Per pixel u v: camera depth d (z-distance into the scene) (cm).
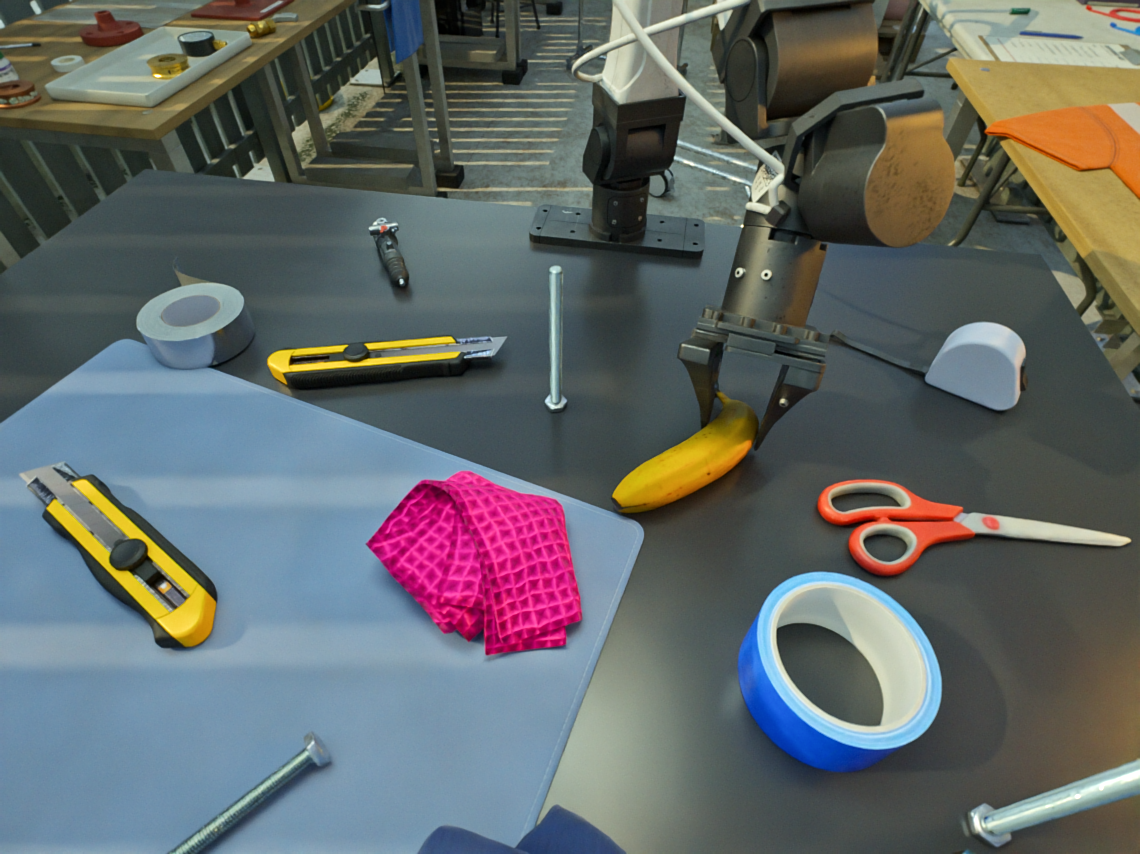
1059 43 142.8
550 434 49.8
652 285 63.7
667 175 238.3
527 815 31.6
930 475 47.0
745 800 32.4
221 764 33.1
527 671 36.6
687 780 33.0
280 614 38.9
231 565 41.3
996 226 230.5
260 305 61.2
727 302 40.7
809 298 39.1
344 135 247.9
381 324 59.3
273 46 123.7
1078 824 31.7
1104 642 38.2
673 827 31.6
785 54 33.3
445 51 319.5
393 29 162.8
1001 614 39.5
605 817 31.9
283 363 52.8
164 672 36.4
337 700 35.4
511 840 30.9
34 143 154.7
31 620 38.6
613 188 63.6
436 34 212.6
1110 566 41.8
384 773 32.9
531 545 38.2
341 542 42.5
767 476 47.0
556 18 407.4
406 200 75.6
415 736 34.1
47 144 158.0
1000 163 150.0
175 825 31.2
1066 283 205.9
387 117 297.6
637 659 37.4
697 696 36.0
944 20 161.4
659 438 49.5
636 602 40.0
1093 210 80.3
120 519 41.6
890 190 30.6
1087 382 54.0
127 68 113.8
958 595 40.3
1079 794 25.5
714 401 52.4
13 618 38.7
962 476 47.0
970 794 32.6
